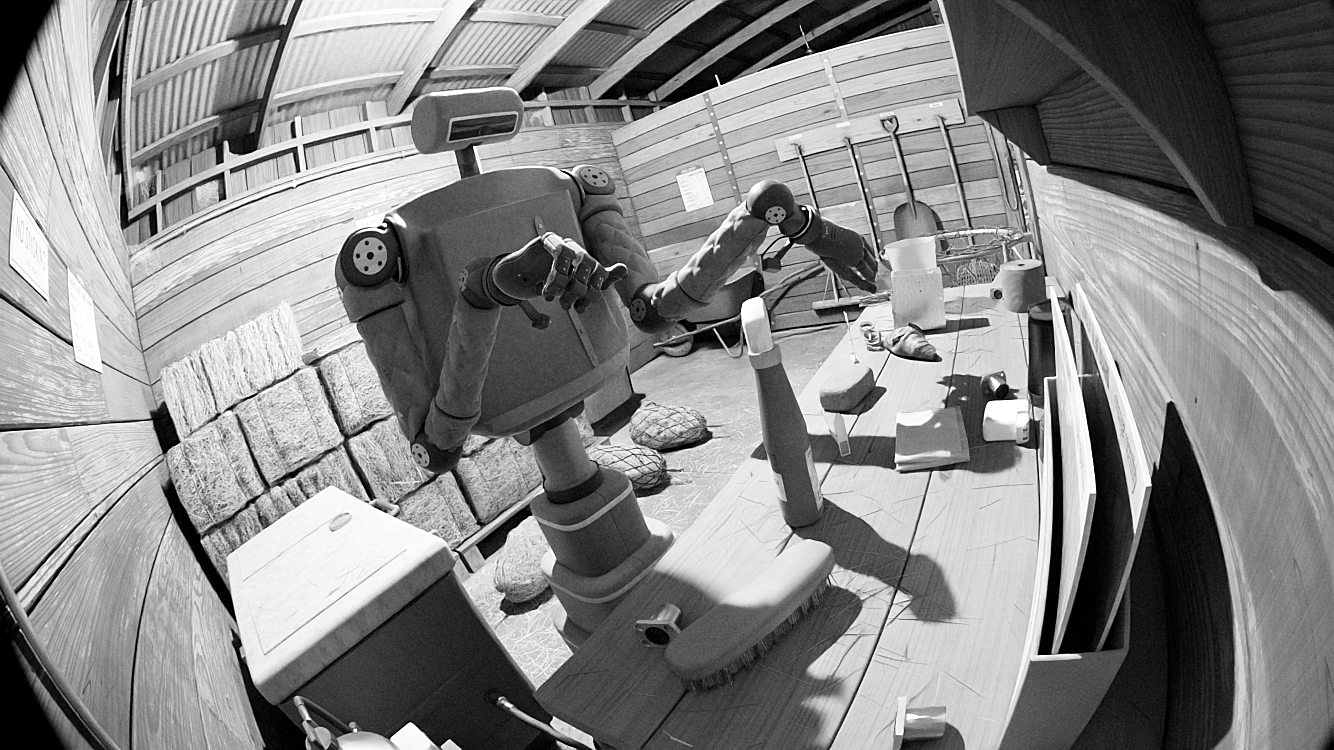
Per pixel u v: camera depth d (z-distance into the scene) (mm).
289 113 2177
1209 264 188
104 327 594
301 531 1150
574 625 1076
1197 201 189
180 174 1501
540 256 539
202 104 1311
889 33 5894
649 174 4806
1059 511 324
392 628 811
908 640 366
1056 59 335
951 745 247
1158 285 319
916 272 1059
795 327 4762
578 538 957
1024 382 707
